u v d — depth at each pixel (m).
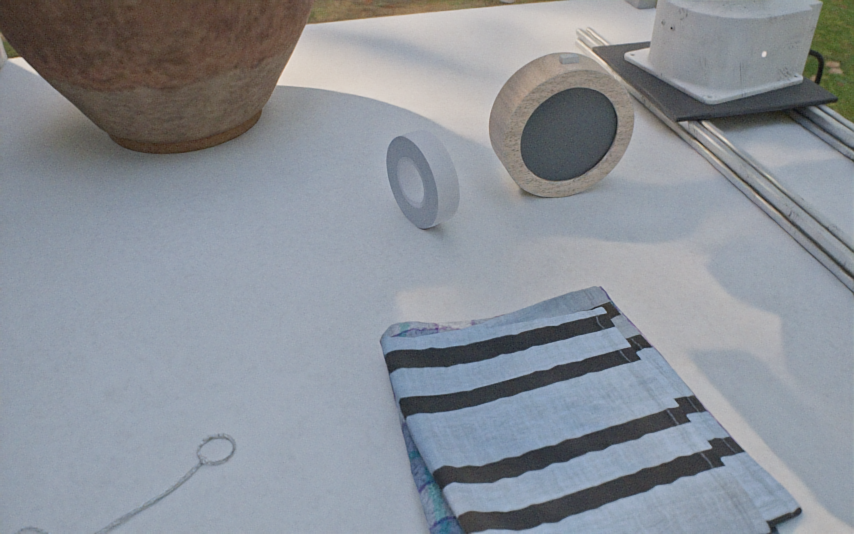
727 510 0.363
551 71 0.565
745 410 0.440
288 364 0.476
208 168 0.672
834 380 0.457
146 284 0.542
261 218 0.607
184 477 0.405
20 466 0.413
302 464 0.414
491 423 0.409
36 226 0.603
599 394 0.425
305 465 0.414
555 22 0.957
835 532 0.374
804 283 0.533
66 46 0.567
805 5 0.703
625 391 0.426
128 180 0.658
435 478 0.374
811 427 0.428
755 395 0.449
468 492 0.365
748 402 0.445
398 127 0.729
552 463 0.387
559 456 0.391
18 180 0.662
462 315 0.511
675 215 0.604
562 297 0.483
